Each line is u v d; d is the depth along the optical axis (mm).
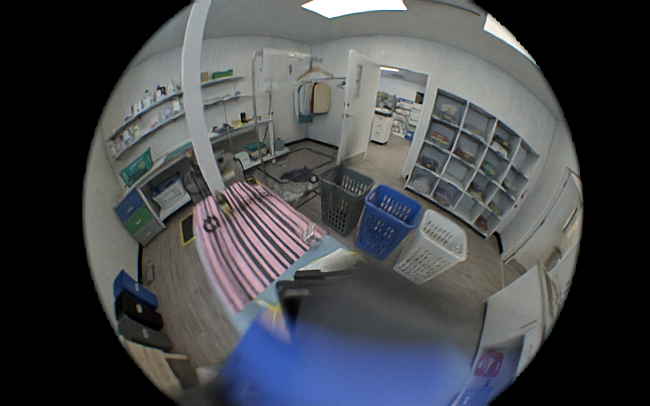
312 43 1805
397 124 5502
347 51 1685
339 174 70
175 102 779
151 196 924
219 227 406
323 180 1180
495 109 788
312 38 1537
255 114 741
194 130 386
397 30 841
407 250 1040
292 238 421
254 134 2480
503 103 607
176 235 1174
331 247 412
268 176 1091
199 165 494
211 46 625
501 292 606
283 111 2682
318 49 1904
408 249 1024
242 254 358
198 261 1041
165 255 923
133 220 583
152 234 946
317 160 53
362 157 2873
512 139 729
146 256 758
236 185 623
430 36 654
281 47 1535
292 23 873
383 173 2647
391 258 1342
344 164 64
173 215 1394
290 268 352
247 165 2135
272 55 515
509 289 506
